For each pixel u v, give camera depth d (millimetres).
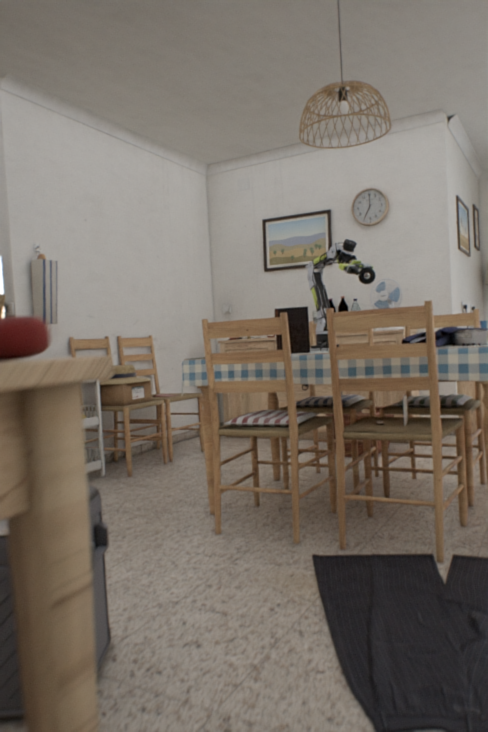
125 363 4384
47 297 3594
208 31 3101
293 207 5052
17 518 517
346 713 1236
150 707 1295
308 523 2538
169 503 2995
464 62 3624
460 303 4826
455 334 2192
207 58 3391
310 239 4984
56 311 3667
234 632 1612
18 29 2981
